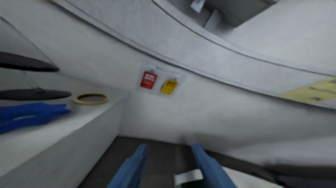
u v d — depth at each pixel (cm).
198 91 49.7
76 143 26.3
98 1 26.0
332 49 38.5
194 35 28.9
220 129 82.2
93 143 37.9
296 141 85.7
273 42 35.3
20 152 17.3
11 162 16.5
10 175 16.5
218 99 54.4
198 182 60.2
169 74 40.8
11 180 18.3
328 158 99.5
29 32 34.6
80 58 38.1
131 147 86.9
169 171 82.8
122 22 27.5
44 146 18.2
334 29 35.1
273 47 36.3
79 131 22.5
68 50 36.6
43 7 30.9
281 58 39.0
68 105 26.8
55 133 20.0
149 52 31.8
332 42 37.2
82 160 38.8
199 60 33.7
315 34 35.3
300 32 34.5
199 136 94.9
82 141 28.5
